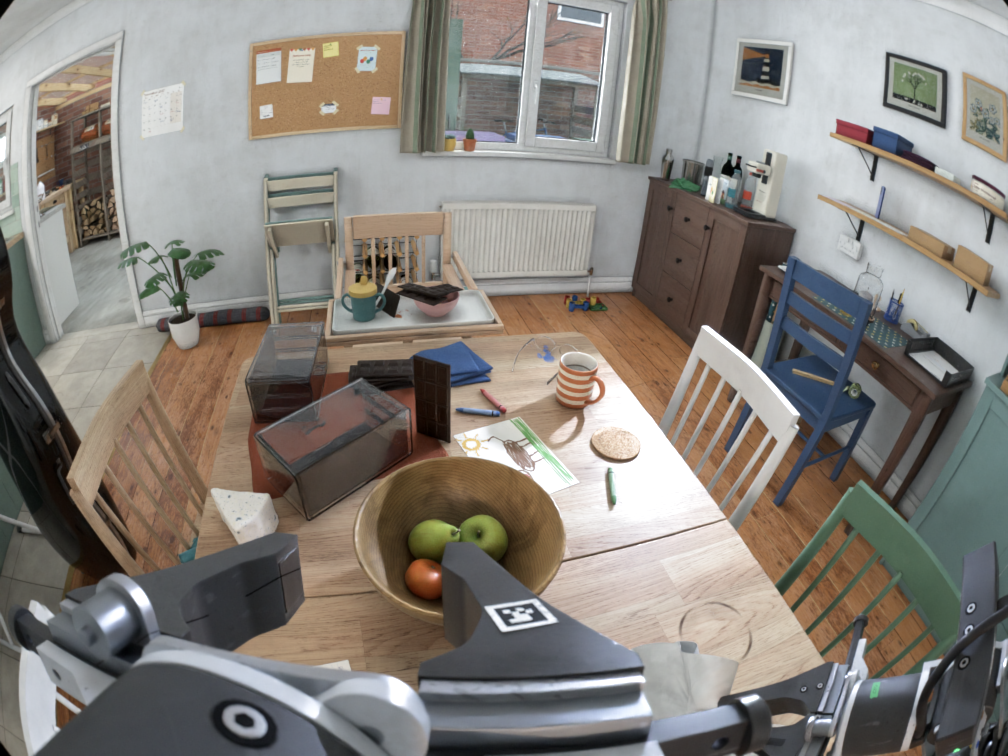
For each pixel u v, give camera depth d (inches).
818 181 84.57
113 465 65.80
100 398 80.05
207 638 4.00
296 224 96.31
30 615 2.53
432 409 35.40
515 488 28.75
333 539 28.14
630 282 140.73
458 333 51.15
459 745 2.58
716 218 99.07
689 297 113.10
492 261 122.55
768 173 88.88
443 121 99.48
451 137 104.55
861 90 65.56
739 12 90.40
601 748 2.57
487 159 111.11
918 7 39.88
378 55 89.78
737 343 107.01
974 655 4.29
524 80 103.35
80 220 163.73
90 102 142.01
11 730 15.23
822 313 60.54
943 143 50.77
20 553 43.77
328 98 92.21
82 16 51.00
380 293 51.05
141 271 98.44
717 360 44.32
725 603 25.84
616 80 108.09
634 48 98.73
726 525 31.26
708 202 100.40
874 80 61.25
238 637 4.51
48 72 54.86
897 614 51.67
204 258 94.86
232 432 35.09
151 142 82.68
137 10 60.34
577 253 127.83
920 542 22.73
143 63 70.34
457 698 2.89
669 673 15.76
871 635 49.58
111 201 167.14
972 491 43.34
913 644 21.00
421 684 2.97
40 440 32.56
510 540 28.04
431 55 91.38
